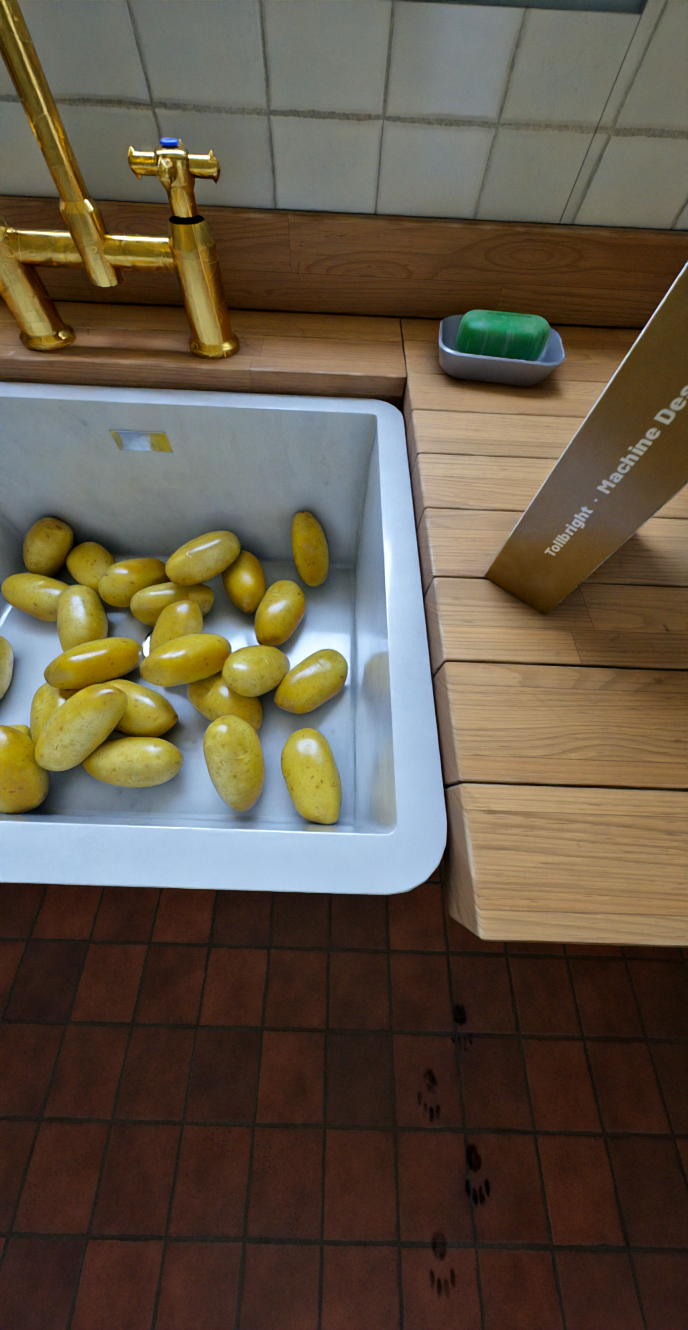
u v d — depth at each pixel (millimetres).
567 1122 741
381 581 266
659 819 163
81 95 283
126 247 287
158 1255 652
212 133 296
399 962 854
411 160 305
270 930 875
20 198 328
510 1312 634
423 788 186
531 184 315
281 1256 655
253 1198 685
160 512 460
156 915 883
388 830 187
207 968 839
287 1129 726
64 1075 753
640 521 148
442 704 199
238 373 340
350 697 443
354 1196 689
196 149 304
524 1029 805
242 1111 736
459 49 261
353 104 283
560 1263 659
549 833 160
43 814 369
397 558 258
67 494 439
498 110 283
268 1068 766
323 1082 758
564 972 853
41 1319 618
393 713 204
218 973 835
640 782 171
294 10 251
